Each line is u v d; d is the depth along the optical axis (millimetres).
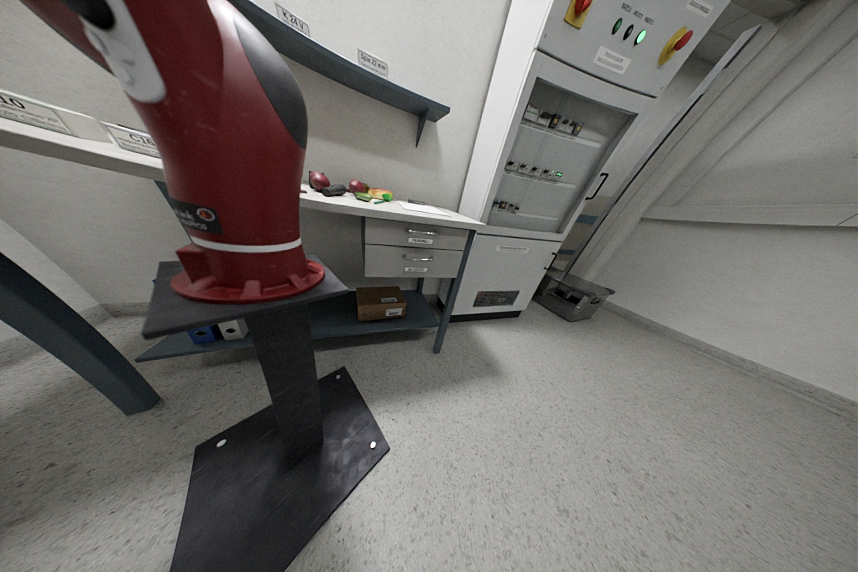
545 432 954
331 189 712
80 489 687
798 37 1590
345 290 420
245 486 668
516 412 1005
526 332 1640
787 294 1612
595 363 1458
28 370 944
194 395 873
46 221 954
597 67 953
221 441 740
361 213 652
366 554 603
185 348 855
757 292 1676
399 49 947
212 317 297
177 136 264
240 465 702
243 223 307
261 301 338
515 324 1719
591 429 1021
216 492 660
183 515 632
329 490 670
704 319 1829
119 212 971
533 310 2013
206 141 270
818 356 1567
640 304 2109
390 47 936
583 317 1995
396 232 742
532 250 1409
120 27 236
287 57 872
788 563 850
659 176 1885
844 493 1112
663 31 982
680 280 1913
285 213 338
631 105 1093
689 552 781
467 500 712
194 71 254
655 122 3261
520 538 680
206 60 259
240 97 277
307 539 603
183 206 291
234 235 309
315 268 443
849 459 1271
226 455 720
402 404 933
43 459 739
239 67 278
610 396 1226
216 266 328
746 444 1182
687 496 906
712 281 1798
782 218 1599
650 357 1659
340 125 995
